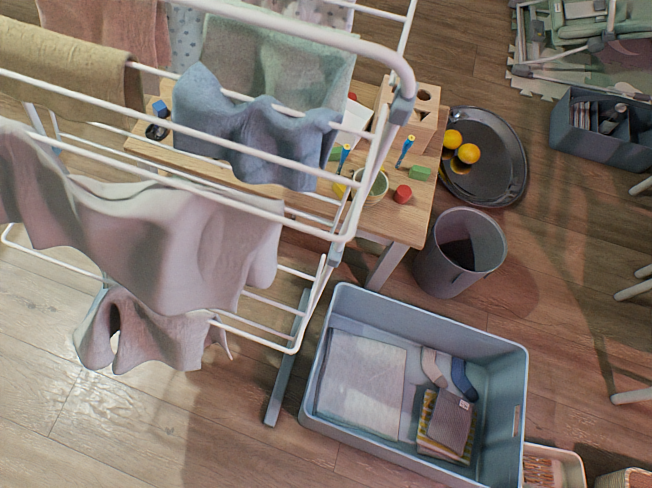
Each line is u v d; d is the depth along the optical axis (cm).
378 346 160.7
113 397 153.2
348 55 67.2
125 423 149.6
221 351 160.8
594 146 194.9
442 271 156.3
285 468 144.4
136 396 153.5
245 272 68.6
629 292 166.6
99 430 148.5
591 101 204.0
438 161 149.7
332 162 148.9
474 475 144.0
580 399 155.4
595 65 227.0
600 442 149.3
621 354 162.6
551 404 154.5
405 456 127.3
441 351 161.1
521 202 190.9
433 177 146.8
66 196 64.0
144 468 143.8
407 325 156.0
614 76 223.7
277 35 68.2
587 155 199.6
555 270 177.0
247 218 57.2
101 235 66.8
